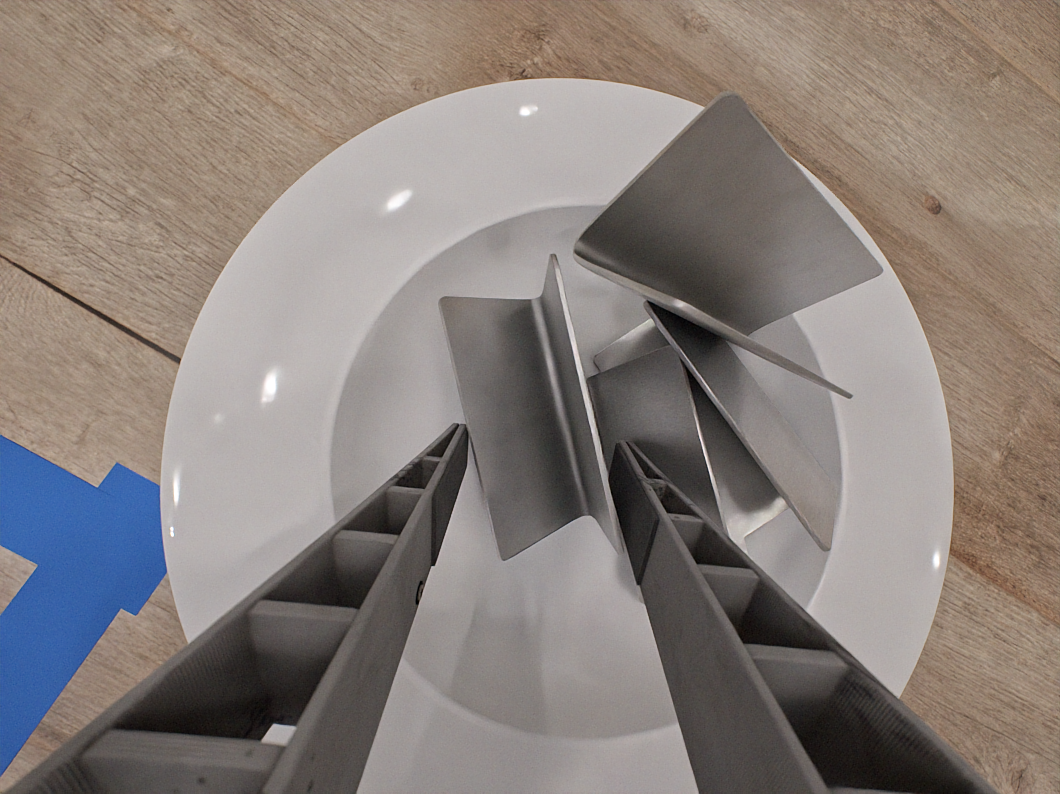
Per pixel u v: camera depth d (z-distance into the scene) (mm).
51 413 118
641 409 115
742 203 81
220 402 93
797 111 165
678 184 76
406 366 120
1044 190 182
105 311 122
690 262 98
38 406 118
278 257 97
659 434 111
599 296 137
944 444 121
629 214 83
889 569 117
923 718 154
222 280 94
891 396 121
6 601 113
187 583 89
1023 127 182
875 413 121
